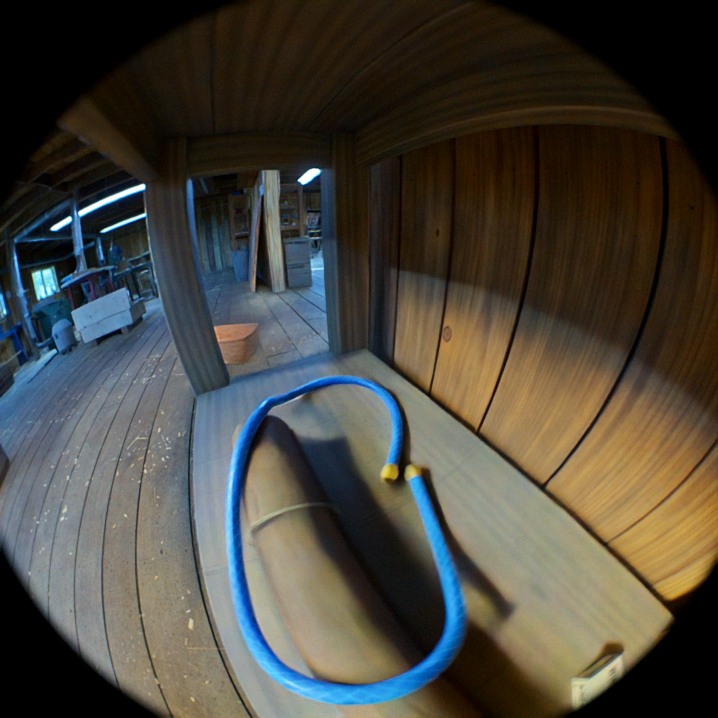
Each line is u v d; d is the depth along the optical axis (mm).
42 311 1292
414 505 268
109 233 3888
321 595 118
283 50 70
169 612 191
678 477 91
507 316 335
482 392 428
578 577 131
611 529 183
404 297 562
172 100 87
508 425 385
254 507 186
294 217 7216
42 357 1464
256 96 153
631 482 166
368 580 162
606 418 210
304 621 101
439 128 191
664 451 120
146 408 726
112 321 1500
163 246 288
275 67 98
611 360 194
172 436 620
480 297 371
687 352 88
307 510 188
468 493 275
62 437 473
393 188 449
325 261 538
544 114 86
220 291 2837
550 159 158
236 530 174
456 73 107
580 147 110
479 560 193
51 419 534
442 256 414
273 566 139
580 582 124
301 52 79
